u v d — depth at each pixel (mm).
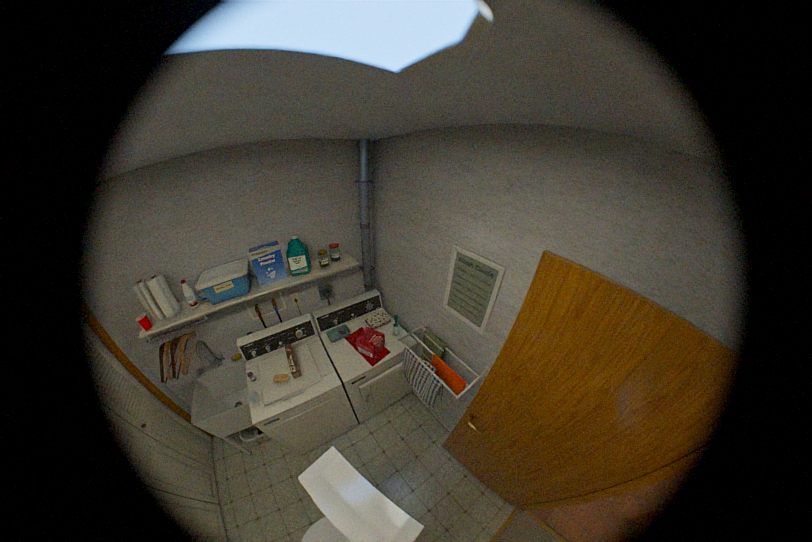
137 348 648
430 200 1073
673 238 292
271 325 1460
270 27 86
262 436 1282
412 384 1298
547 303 556
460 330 1193
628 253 421
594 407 478
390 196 1371
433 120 721
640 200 347
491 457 1034
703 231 210
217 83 197
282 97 374
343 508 460
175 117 232
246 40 91
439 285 1233
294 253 1173
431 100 490
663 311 283
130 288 562
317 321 1562
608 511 714
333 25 110
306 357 1347
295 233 1305
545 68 207
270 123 582
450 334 1284
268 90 311
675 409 246
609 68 131
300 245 1196
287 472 1165
